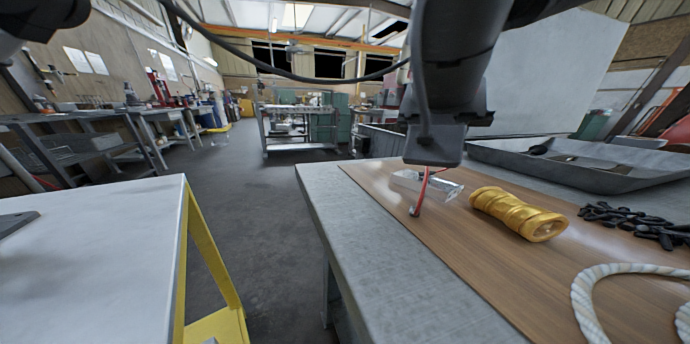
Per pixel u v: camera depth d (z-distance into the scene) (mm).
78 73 2029
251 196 1744
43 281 175
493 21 113
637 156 503
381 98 2678
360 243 202
